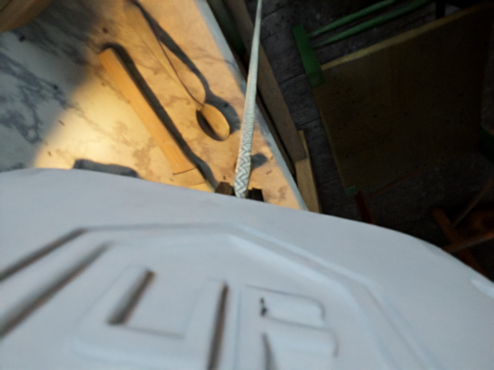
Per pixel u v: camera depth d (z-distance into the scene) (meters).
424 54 0.545
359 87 0.602
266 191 0.326
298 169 1.001
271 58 0.988
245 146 0.141
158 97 0.250
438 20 0.515
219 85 0.238
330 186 1.411
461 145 0.687
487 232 0.789
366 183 0.791
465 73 0.567
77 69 0.236
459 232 1.470
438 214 1.439
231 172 0.308
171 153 0.284
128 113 0.263
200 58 0.223
